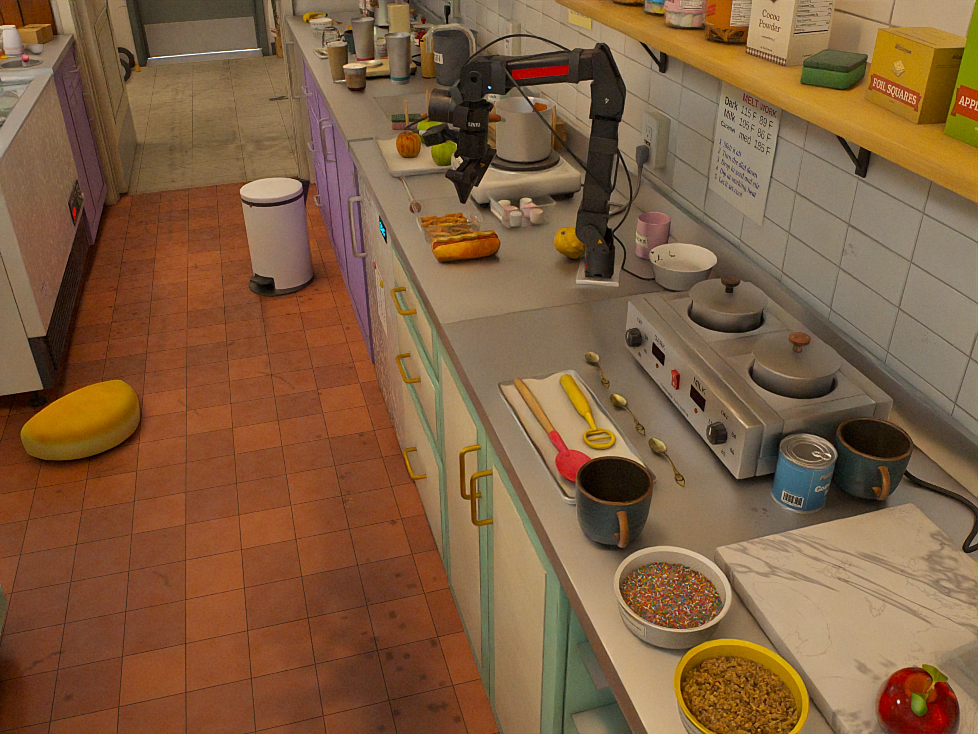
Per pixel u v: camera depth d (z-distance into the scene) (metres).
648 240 1.878
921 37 1.055
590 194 1.725
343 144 2.902
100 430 2.783
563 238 1.876
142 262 4.095
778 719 0.895
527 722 1.523
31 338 2.884
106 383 2.960
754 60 1.342
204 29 7.801
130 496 2.652
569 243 1.877
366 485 2.681
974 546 1.119
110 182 4.674
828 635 0.986
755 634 1.025
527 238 2.015
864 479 1.188
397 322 2.326
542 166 2.195
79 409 2.807
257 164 5.261
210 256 4.137
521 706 1.551
